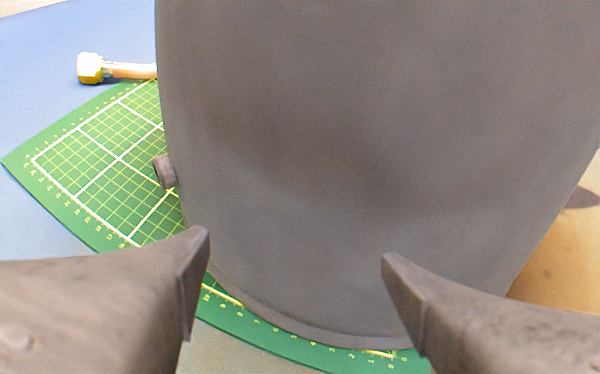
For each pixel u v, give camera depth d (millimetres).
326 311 128
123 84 211
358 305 130
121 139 169
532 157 133
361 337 143
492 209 135
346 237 115
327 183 106
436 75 104
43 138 115
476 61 106
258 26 91
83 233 96
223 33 92
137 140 179
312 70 95
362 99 100
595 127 156
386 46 97
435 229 125
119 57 236
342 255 117
